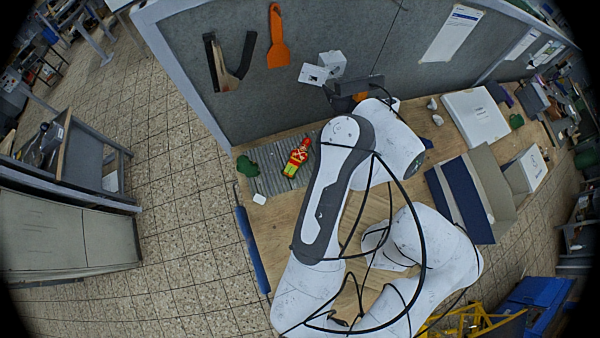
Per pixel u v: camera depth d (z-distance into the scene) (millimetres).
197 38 353
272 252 669
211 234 1495
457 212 592
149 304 1285
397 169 333
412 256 335
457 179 569
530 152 681
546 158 766
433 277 314
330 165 297
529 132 866
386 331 272
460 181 558
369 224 685
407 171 324
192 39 350
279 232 690
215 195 1589
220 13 320
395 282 335
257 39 416
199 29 335
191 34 338
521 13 365
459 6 394
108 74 2081
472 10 406
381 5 391
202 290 1358
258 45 434
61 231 691
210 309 1313
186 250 1449
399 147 327
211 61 403
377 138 363
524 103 901
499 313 1059
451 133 824
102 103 1913
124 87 1975
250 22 365
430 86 894
